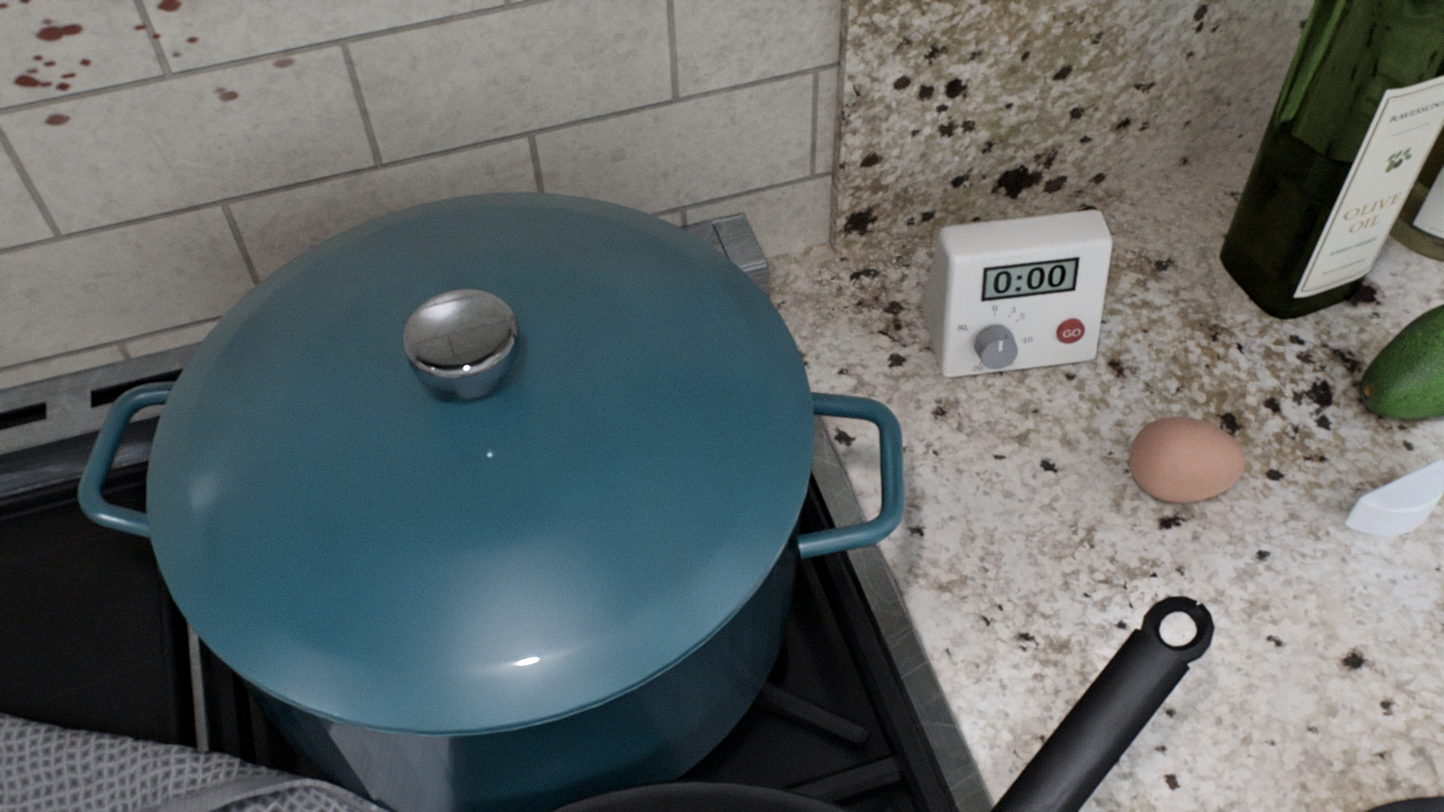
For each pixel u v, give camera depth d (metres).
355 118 0.648
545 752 0.496
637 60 0.672
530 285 0.558
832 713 0.594
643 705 0.498
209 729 0.610
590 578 0.484
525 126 0.682
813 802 0.516
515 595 0.479
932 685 0.627
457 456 0.504
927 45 0.709
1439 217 0.772
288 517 0.498
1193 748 0.619
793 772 0.631
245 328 0.566
